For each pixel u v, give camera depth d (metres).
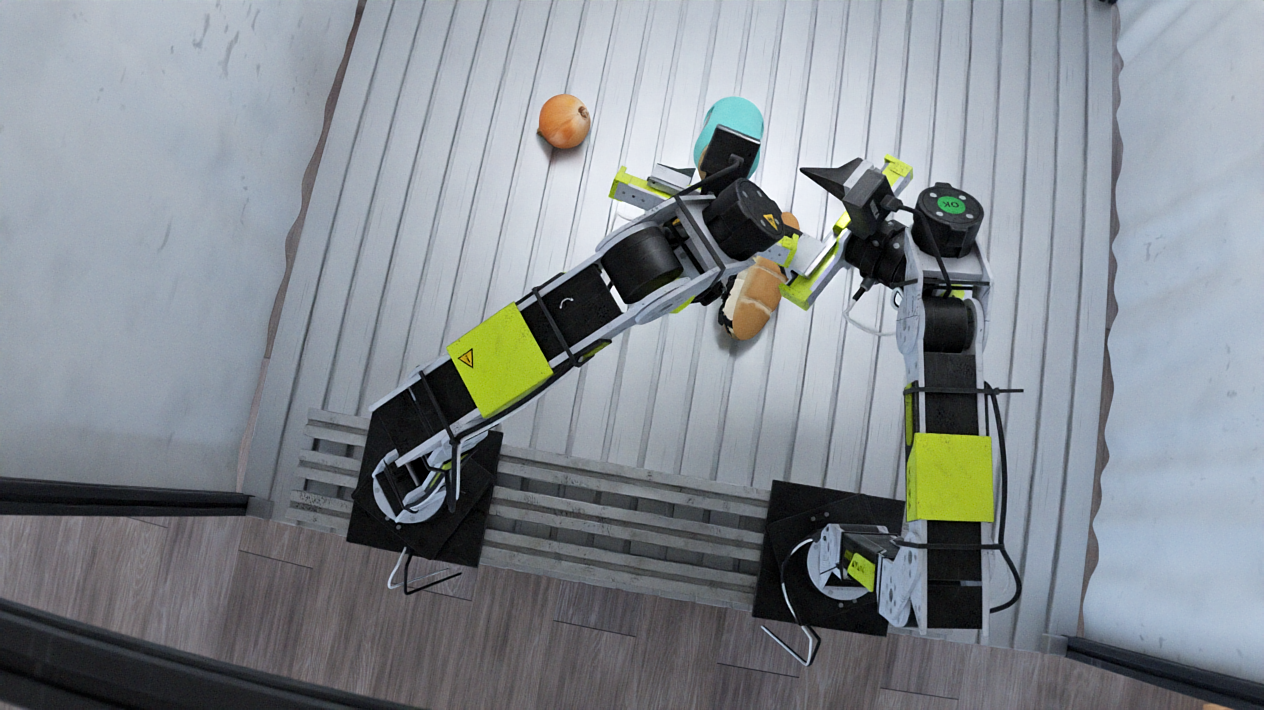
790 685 1.882
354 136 1.326
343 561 1.932
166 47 0.881
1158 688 1.870
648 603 1.916
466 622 1.909
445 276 1.283
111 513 0.856
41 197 0.720
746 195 0.716
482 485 1.168
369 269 1.286
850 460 1.234
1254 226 0.944
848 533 0.978
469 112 1.330
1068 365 1.257
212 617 1.908
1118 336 1.233
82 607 1.909
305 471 1.192
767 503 1.190
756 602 1.154
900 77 1.341
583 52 1.348
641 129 1.324
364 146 1.321
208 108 0.996
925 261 0.778
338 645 1.898
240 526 1.946
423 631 1.905
